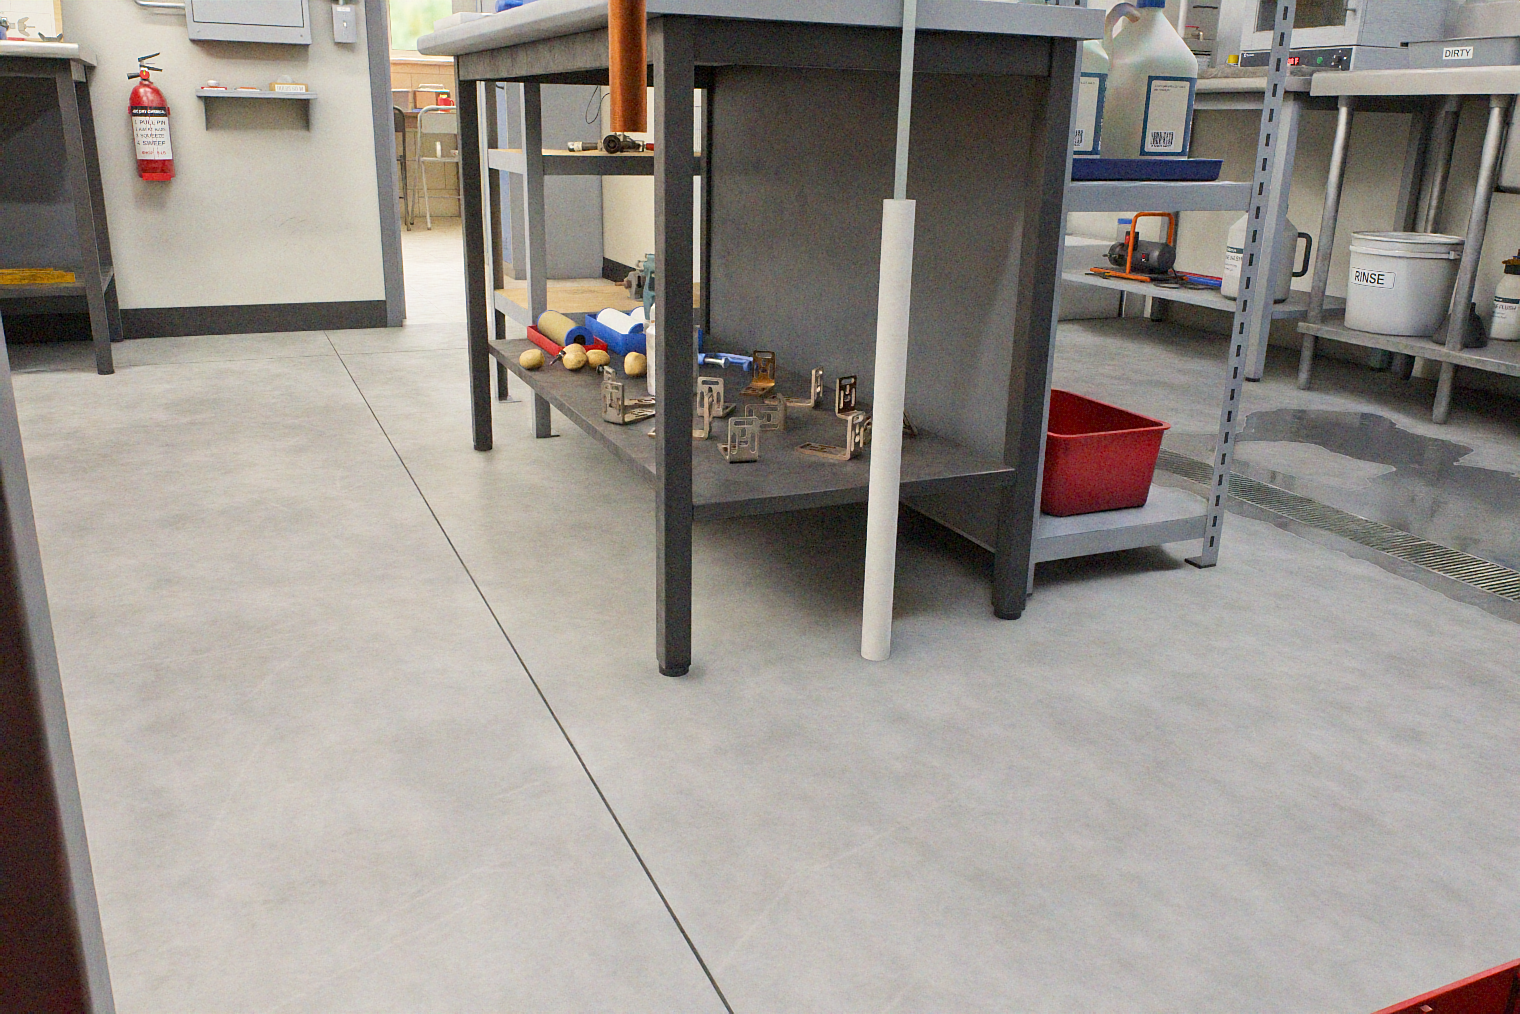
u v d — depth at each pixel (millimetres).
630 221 5486
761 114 2585
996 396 1906
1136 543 2102
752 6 1459
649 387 2284
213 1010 1058
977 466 1862
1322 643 1874
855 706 1636
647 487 2584
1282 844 1342
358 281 4345
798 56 1535
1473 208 3163
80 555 2118
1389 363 4061
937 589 2055
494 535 2267
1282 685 1728
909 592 2039
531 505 2447
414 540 2231
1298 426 3258
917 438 2020
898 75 2072
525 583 2039
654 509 2440
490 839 1317
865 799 1412
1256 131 4469
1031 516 1892
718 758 1495
